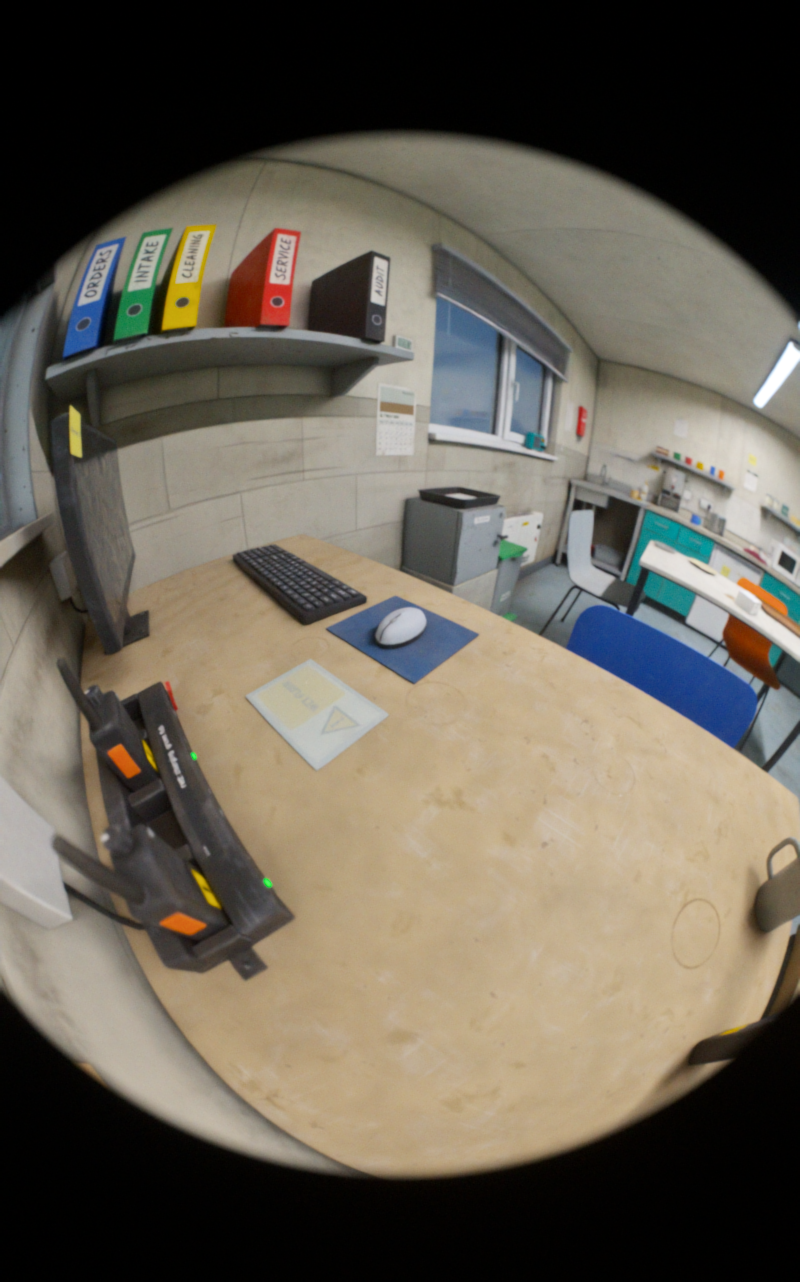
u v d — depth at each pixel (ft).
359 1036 0.384
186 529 2.497
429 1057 0.334
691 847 0.720
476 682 1.447
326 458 3.199
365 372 2.357
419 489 4.201
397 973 0.543
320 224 1.105
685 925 0.493
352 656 1.560
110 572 1.094
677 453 6.298
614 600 4.588
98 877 0.247
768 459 3.917
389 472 3.919
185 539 2.535
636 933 0.538
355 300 1.631
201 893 0.501
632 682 1.760
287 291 1.184
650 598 8.122
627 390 6.608
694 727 1.198
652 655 1.631
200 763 1.005
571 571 5.127
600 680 1.487
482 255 2.356
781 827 0.602
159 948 0.363
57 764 0.718
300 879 0.739
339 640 1.662
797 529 3.869
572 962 0.519
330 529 3.738
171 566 2.545
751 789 0.834
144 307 0.642
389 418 3.447
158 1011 0.300
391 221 1.379
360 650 1.589
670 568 3.534
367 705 1.296
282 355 1.904
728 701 1.297
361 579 2.275
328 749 1.111
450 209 1.285
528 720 1.267
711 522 6.015
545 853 0.814
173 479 2.163
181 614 1.835
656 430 6.681
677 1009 0.246
